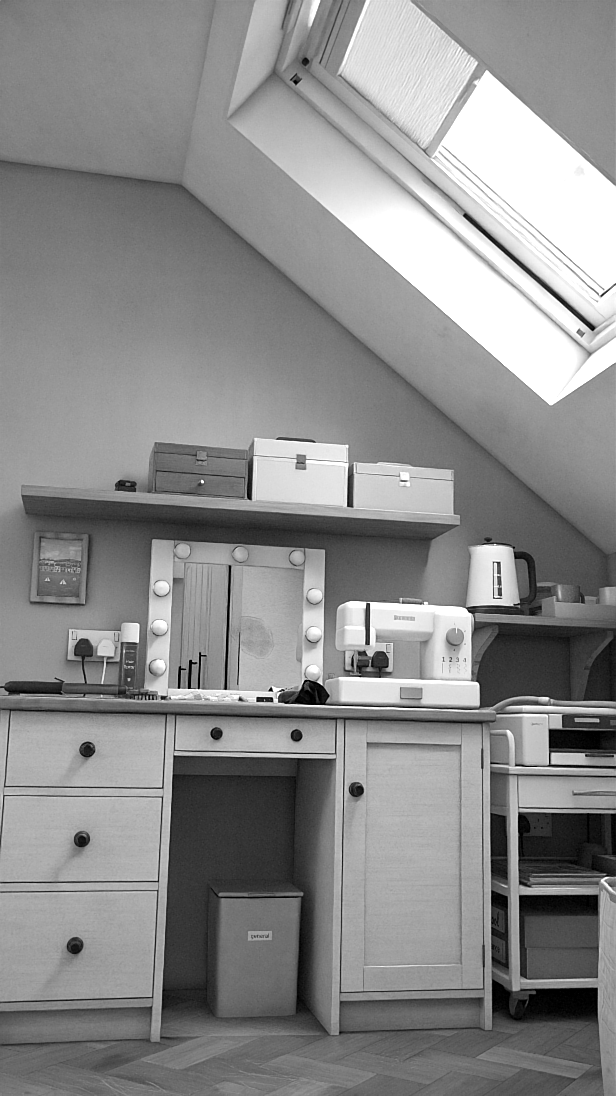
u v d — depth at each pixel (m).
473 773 2.624
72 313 3.095
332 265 3.021
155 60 2.642
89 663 2.940
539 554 3.285
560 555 3.300
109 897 2.395
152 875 2.423
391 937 2.523
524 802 2.680
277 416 3.177
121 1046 2.330
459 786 2.619
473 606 3.000
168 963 2.855
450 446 3.281
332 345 3.253
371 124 2.828
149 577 3.015
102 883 2.398
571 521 3.311
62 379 3.056
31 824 2.385
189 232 3.214
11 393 3.018
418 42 2.493
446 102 2.595
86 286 3.117
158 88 2.755
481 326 2.844
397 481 2.984
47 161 3.123
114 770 2.443
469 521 3.253
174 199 3.221
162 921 2.411
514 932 2.617
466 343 2.881
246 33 2.442
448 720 2.617
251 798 2.974
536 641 3.235
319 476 2.941
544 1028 2.561
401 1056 2.307
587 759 2.752
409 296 2.882
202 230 3.224
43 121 2.919
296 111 2.831
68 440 3.031
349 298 3.108
